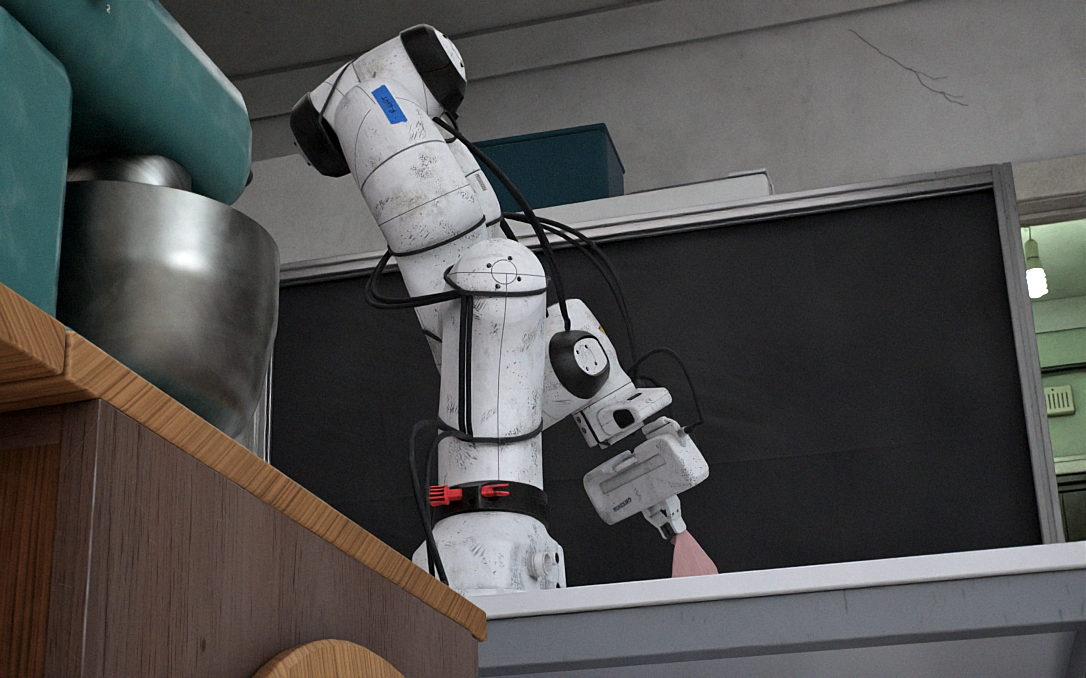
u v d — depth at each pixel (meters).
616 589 1.498
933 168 3.541
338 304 2.848
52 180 0.882
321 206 3.257
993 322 2.541
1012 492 2.449
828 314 2.618
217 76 1.089
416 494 1.541
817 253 2.657
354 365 2.801
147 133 1.020
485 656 1.519
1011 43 3.584
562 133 3.175
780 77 3.716
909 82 3.622
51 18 0.909
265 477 0.857
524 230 2.761
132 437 0.727
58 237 0.883
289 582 0.870
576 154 3.153
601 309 2.720
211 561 0.786
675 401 2.628
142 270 0.950
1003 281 2.559
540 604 1.512
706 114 3.739
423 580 1.075
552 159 3.163
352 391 2.785
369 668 0.911
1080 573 1.409
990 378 2.515
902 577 1.437
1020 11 3.603
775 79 3.718
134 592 0.712
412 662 1.036
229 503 0.812
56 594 0.679
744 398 2.606
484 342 1.703
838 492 2.522
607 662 1.506
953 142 3.547
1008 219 2.560
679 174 3.708
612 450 2.633
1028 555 1.416
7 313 0.643
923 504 2.476
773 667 1.791
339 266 2.829
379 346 2.803
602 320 2.713
